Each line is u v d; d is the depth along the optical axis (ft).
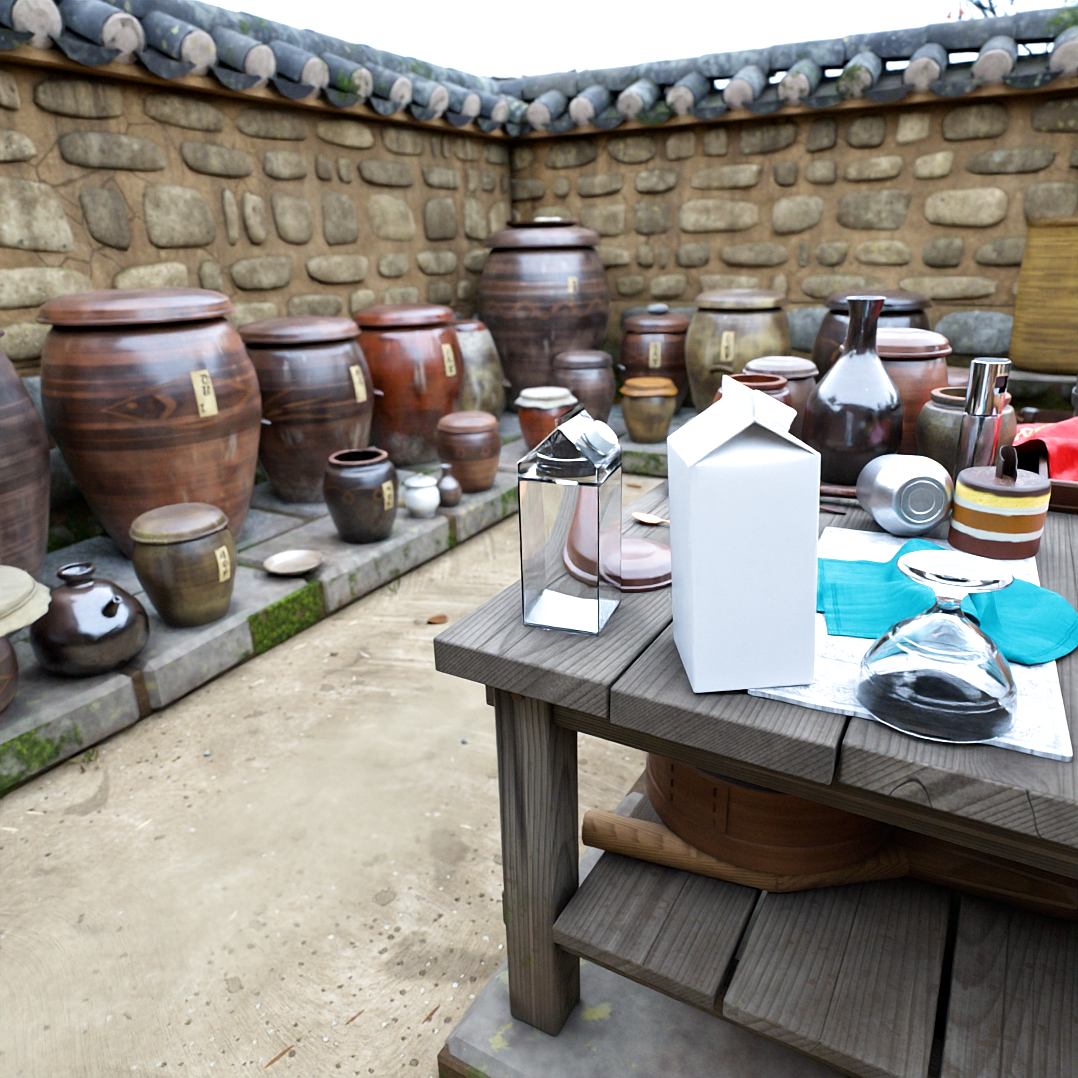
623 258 13.115
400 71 11.188
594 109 12.283
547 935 2.699
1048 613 2.250
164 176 8.271
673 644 2.245
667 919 2.591
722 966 2.420
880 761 1.768
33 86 7.091
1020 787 1.639
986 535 2.702
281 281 9.701
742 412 1.852
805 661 1.960
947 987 3.055
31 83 7.075
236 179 9.010
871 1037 2.196
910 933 2.517
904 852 2.682
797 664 1.962
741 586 1.894
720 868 2.689
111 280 7.959
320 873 4.176
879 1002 2.295
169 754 5.187
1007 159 10.244
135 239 8.107
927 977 2.368
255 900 4.015
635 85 12.052
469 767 4.983
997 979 2.356
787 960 2.435
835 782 2.030
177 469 6.706
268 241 9.513
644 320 11.953
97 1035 3.346
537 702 2.395
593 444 2.183
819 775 1.824
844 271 11.612
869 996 2.314
